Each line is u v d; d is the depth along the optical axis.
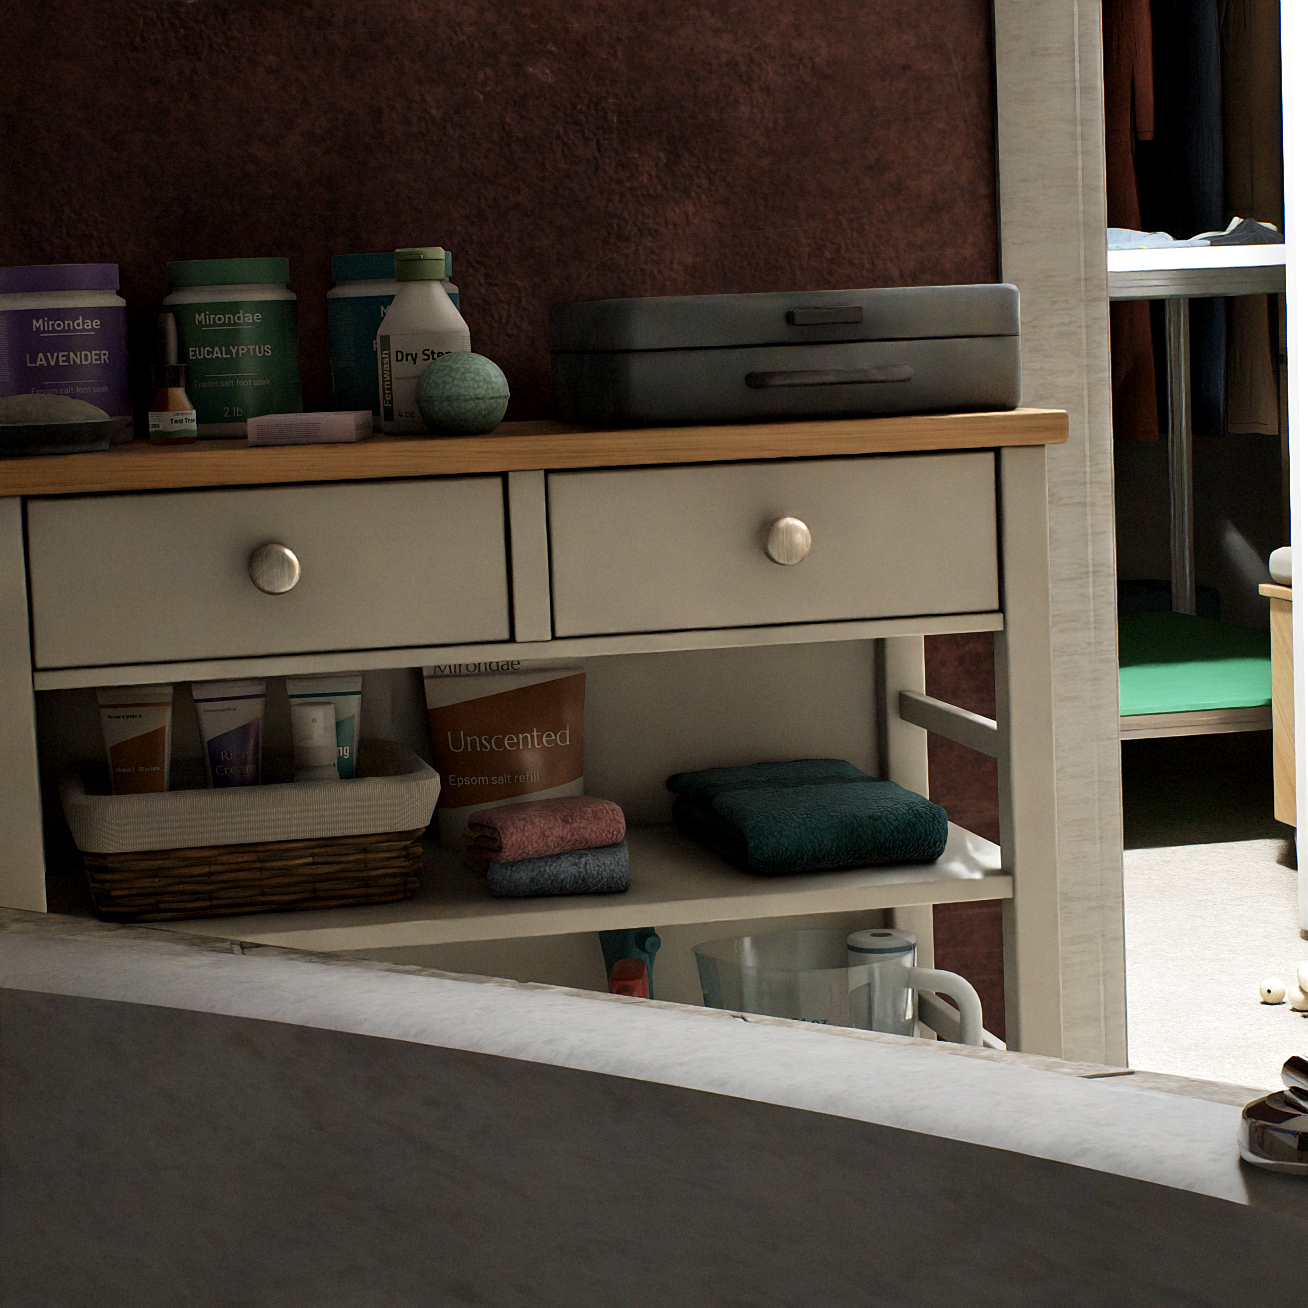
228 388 2.136
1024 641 2.038
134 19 2.232
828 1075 1.071
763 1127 1.061
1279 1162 0.922
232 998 1.249
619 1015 1.178
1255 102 6.056
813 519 2.008
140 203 2.245
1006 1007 2.087
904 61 2.350
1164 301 6.229
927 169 2.362
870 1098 1.043
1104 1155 0.965
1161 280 4.400
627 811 2.331
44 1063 1.293
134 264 2.249
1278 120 6.043
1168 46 6.129
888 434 1.994
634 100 2.311
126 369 2.142
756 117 2.331
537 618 1.973
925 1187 1.009
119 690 2.116
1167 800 5.030
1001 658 2.051
